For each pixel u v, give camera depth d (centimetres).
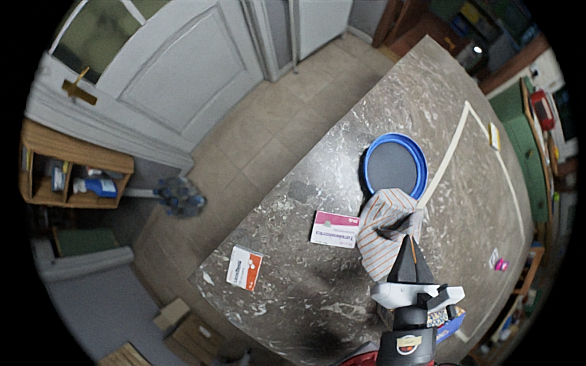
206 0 42.2
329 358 31.7
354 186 39.2
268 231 38.3
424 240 36.5
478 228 35.6
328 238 35.6
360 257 36.8
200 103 92.2
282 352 32.6
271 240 38.0
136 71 42.4
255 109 121.0
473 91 42.8
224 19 58.3
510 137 45.1
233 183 113.9
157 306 91.5
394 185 38.4
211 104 100.5
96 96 30.3
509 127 43.0
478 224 35.8
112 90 36.8
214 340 85.0
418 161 38.6
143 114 60.8
